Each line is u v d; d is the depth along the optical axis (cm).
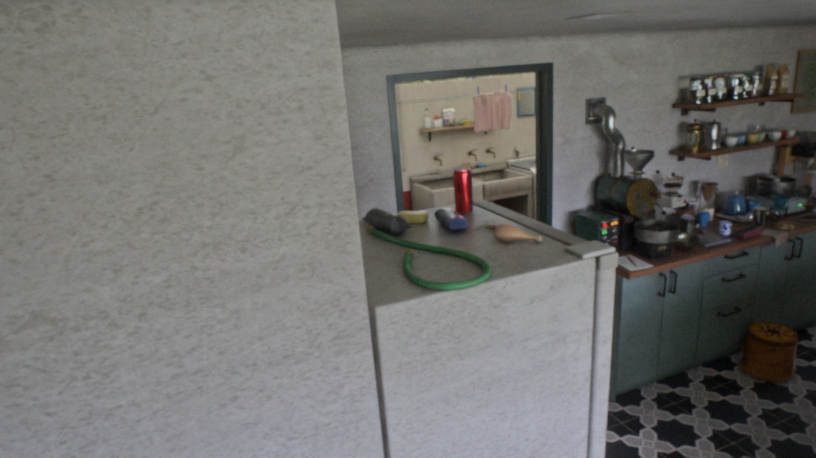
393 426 113.1
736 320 341.1
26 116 65.1
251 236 79.3
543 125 319.6
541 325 120.6
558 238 136.8
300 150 78.6
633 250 321.8
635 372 318.2
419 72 279.8
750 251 328.1
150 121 70.4
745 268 330.6
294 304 84.6
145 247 74.3
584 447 137.0
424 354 111.1
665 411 308.6
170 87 70.2
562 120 319.5
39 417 75.0
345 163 81.6
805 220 347.3
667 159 358.1
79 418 77.1
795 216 359.9
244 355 83.8
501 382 120.8
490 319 114.9
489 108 455.9
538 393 125.9
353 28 166.0
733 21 281.6
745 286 335.3
